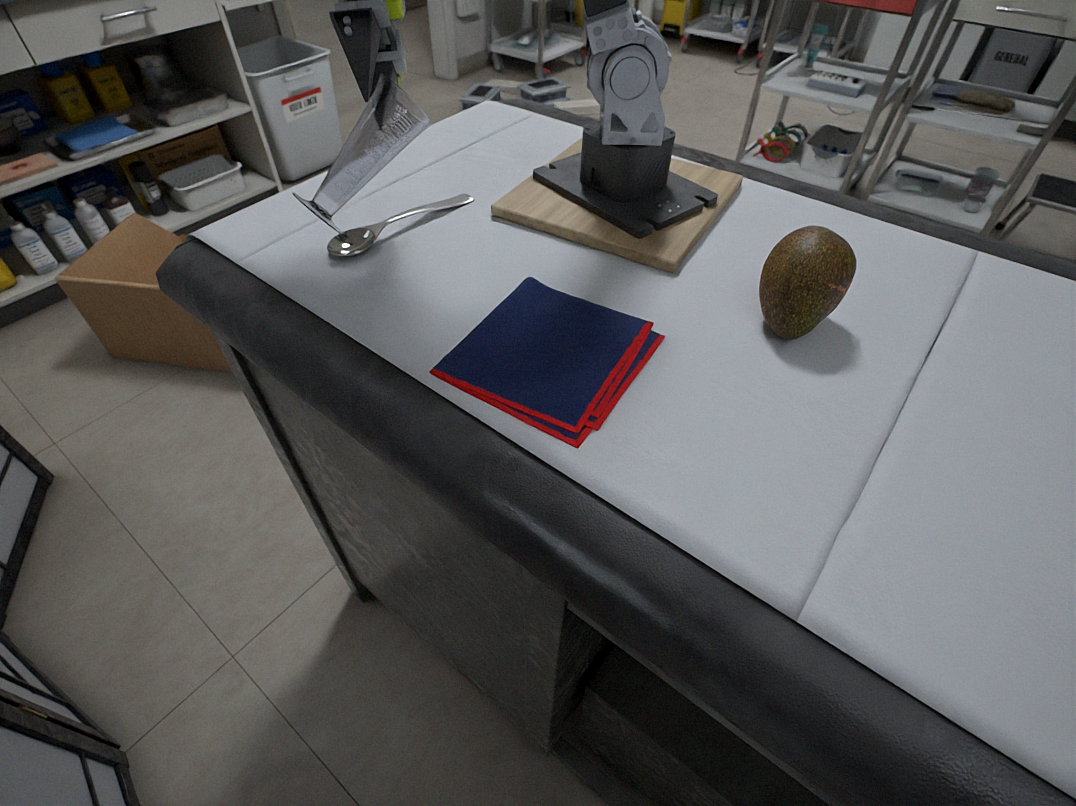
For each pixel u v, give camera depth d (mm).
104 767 967
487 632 721
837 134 2388
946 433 427
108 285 1541
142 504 1412
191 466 1492
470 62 3506
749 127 2281
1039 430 428
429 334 509
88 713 1090
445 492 443
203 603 1239
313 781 1013
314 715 1087
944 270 570
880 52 3047
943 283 556
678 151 767
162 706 1098
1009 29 1695
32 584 1270
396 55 515
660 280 561
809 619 334
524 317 516
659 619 356
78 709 1069
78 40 1670
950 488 394
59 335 1857
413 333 510
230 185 2250
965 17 1723
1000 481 397
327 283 563
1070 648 319
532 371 469
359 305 539
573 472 408
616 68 530
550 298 535
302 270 579
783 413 442
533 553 403
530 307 525
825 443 421
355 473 680
